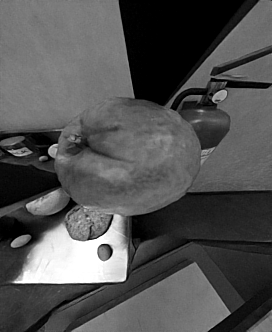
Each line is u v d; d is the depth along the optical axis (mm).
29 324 564
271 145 491
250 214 921
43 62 247
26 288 658
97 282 152
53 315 502
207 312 439
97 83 282
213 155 545
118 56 241
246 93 308
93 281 153
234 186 900
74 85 285
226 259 718
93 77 272
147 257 742
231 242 404
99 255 162
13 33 211
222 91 201
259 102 330
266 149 514
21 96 305
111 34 215
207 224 877
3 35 213
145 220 919
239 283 638
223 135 253
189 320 427
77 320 479
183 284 497
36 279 157
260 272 668
